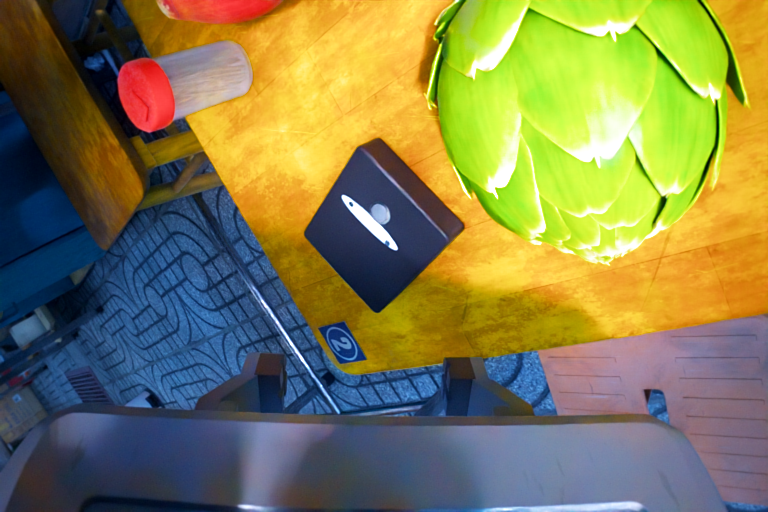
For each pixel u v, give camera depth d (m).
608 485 0.140
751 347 0.442
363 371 0.417
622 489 0.138
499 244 0.286
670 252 0.231
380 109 0.289
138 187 0.647
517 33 0.142
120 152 0.635
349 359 0.419
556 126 0.137
